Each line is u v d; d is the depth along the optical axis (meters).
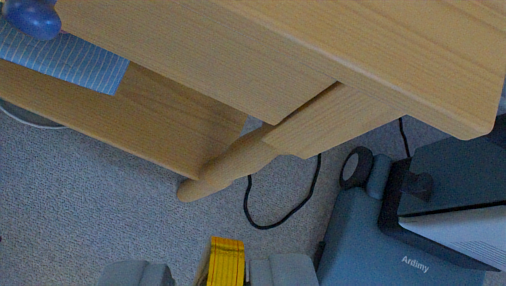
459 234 0.796
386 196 1.060
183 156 0.822
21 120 0.914
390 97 0.303
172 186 1.049
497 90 0.309
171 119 0.828
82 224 0.990
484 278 1.204
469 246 0.834
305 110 0.417
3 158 0.974
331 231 1.078
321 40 0.283
